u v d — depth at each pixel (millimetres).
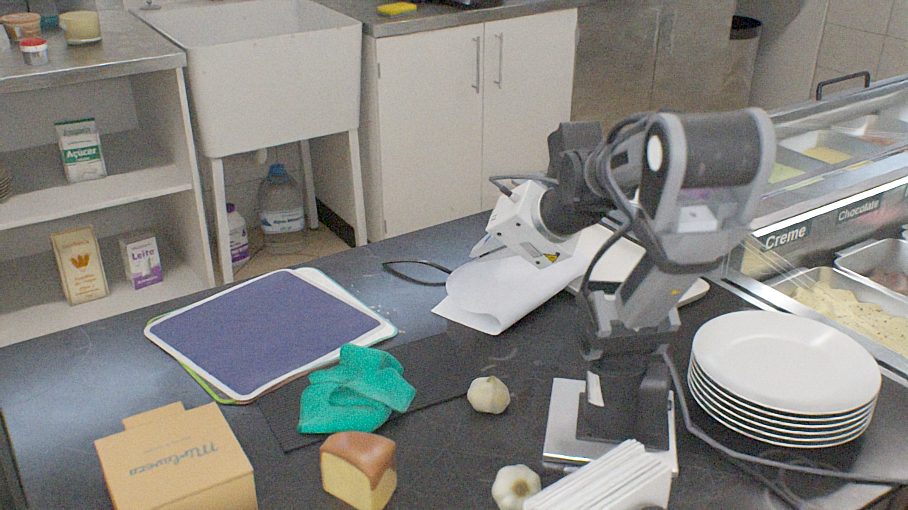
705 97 3648
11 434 963
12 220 2362
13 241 2939
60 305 2694
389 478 861
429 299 1217
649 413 926
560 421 966
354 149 2867
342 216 3282
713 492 882
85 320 2617
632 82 3376
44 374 1061
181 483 810
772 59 4182
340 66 2687
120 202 2494
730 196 703
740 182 666
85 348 1111
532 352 1102
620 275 1272
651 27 3314
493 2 2944
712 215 708
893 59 3729
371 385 995
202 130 2553
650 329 883
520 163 3224
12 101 2766
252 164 3333
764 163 652
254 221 3436
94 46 2424
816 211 1370
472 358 1090
